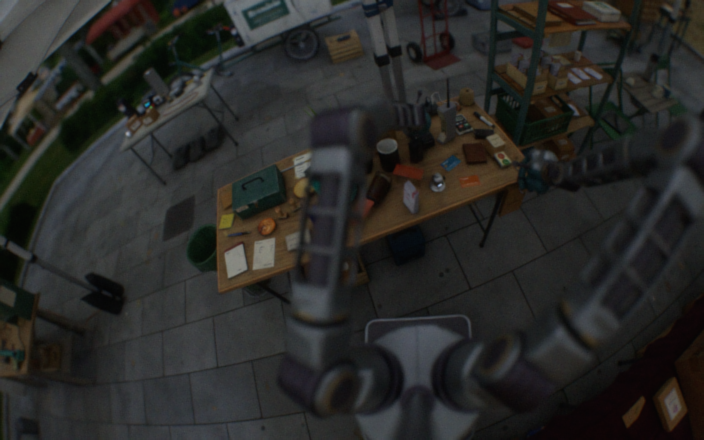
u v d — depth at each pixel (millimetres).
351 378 485
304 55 3598
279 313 1832
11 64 524
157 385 1767
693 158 177
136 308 2202
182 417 1596
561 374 328
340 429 1374
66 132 4763
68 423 1729
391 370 608
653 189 248
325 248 475
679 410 370
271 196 1237
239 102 3393
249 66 3961
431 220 1867
